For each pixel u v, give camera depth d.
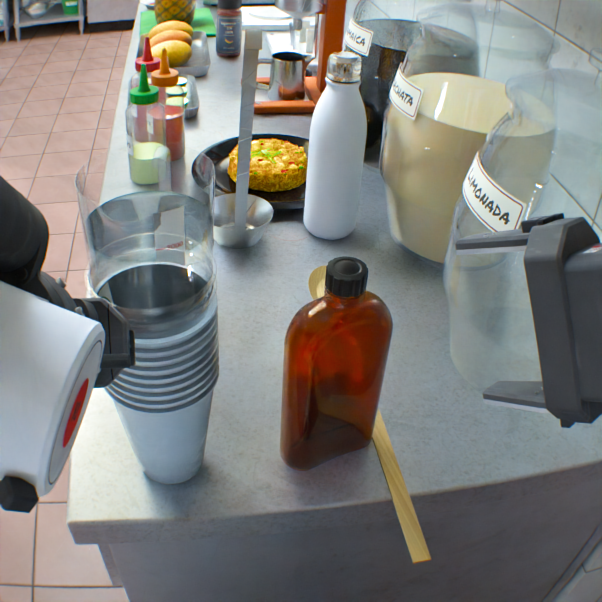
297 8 1.173
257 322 0.779
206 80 1.402
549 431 0.663
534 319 0.363
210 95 1.331
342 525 0.609
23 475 0.194
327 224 0.898
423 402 0.692
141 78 0.935
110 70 4.021
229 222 0.937
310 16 1.815
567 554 0.793
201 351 0.495
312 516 0.590
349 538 0.646
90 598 1.357
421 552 0.545
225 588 0.677
